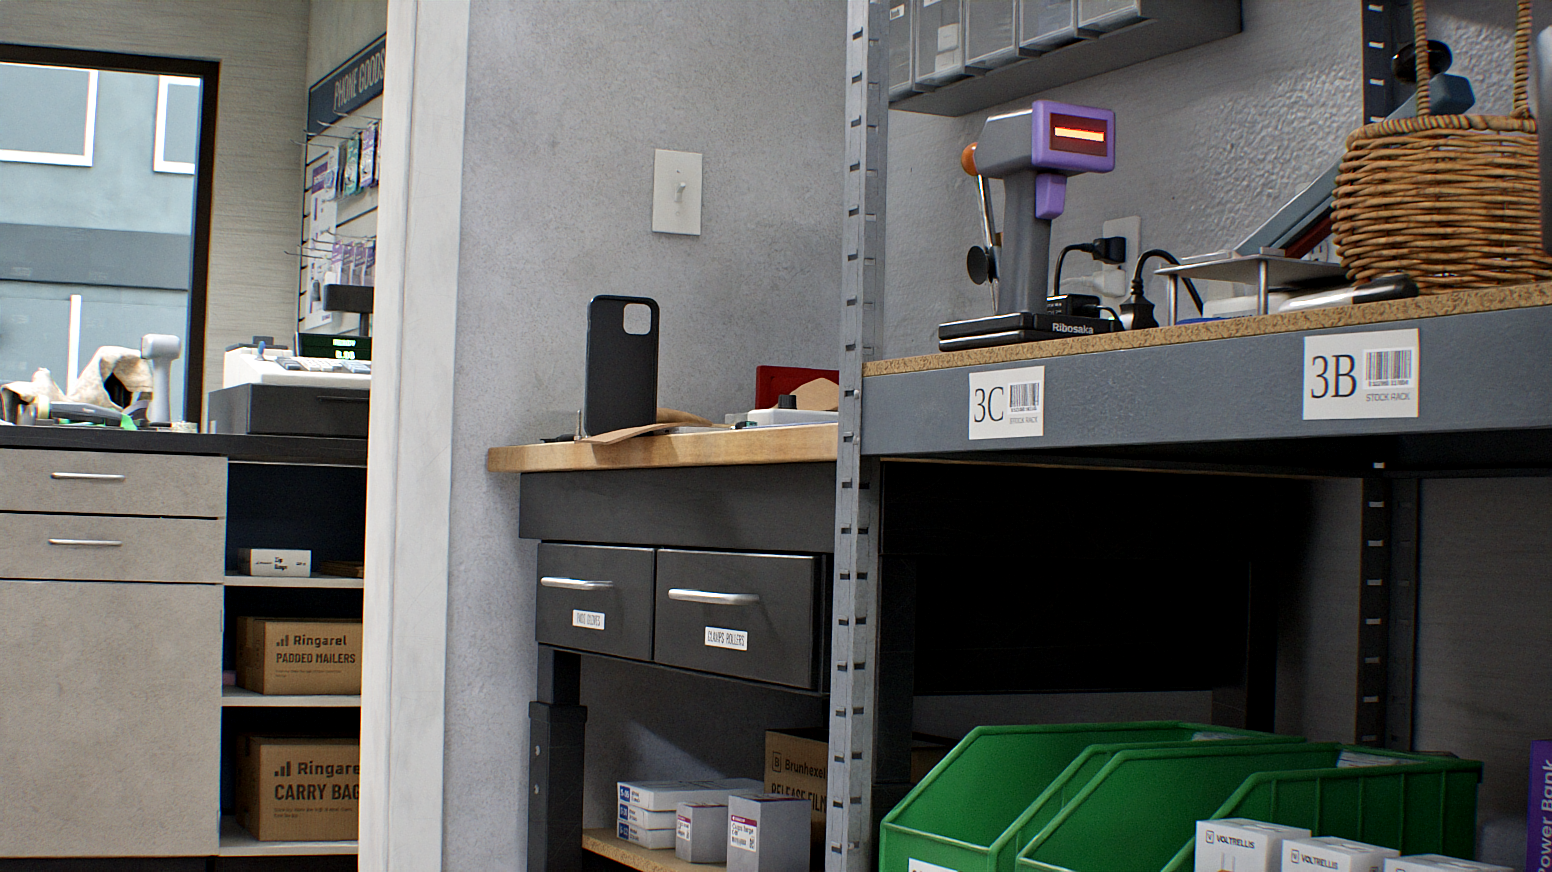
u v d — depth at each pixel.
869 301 1.846
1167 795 1.647
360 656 4.413
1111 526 2.077
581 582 2.476
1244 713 2.149
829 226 3.071
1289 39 2.260
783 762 2.614
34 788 4.052
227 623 4.728
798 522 2.069
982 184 2.526
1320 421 1.272
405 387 2.794
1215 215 2.373
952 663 2.082
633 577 2.428
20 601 4.052
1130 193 2.524
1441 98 1.595
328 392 4.305
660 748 2.946
